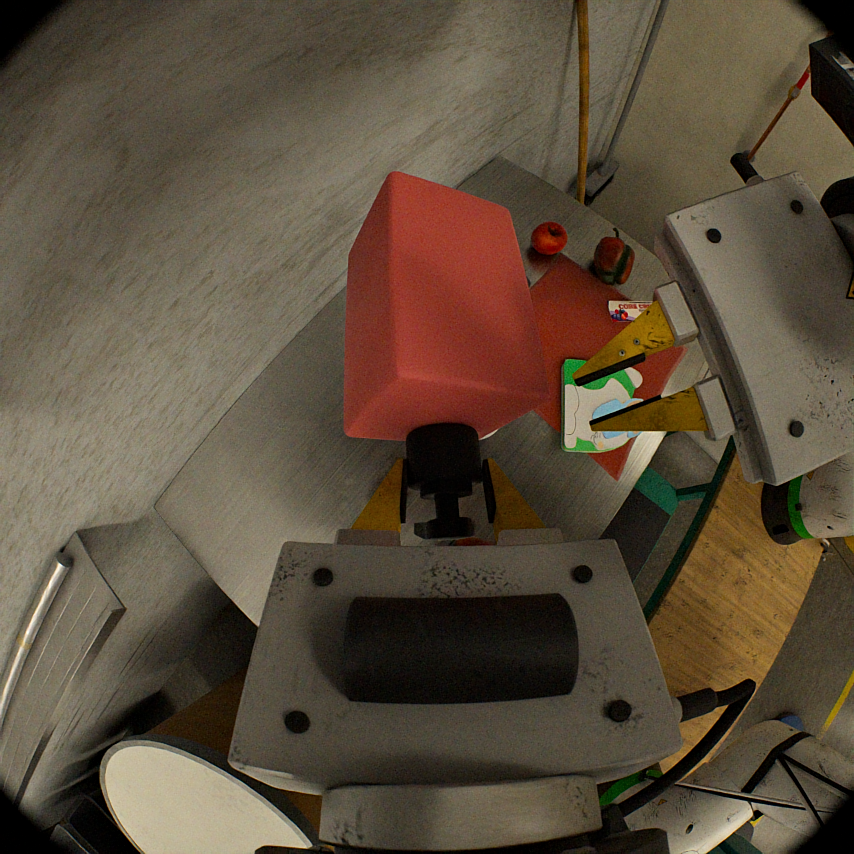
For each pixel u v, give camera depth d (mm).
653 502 1249
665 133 1093
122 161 241
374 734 80
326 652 98
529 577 120
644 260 726
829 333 103
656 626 544
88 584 439
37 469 347
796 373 111
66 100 152
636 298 704
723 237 124
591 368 163
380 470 637
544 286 707
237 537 613
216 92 264
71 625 422
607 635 101
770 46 510
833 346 102
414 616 95
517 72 587
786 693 1227
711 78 770
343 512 623
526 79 626
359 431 208
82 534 483
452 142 634
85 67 143
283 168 410
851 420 98
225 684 972
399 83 431
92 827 568
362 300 207
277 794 547
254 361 643
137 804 479
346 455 643
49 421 336
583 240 735
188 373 520
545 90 710
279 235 492
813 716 1158
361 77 379
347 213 573
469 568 124
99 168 226
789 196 107
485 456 640
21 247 203
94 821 602
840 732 1080
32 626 393
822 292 104
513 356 183
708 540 573
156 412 507
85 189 228
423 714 85
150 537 674
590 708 83
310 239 550
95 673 727
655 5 661
